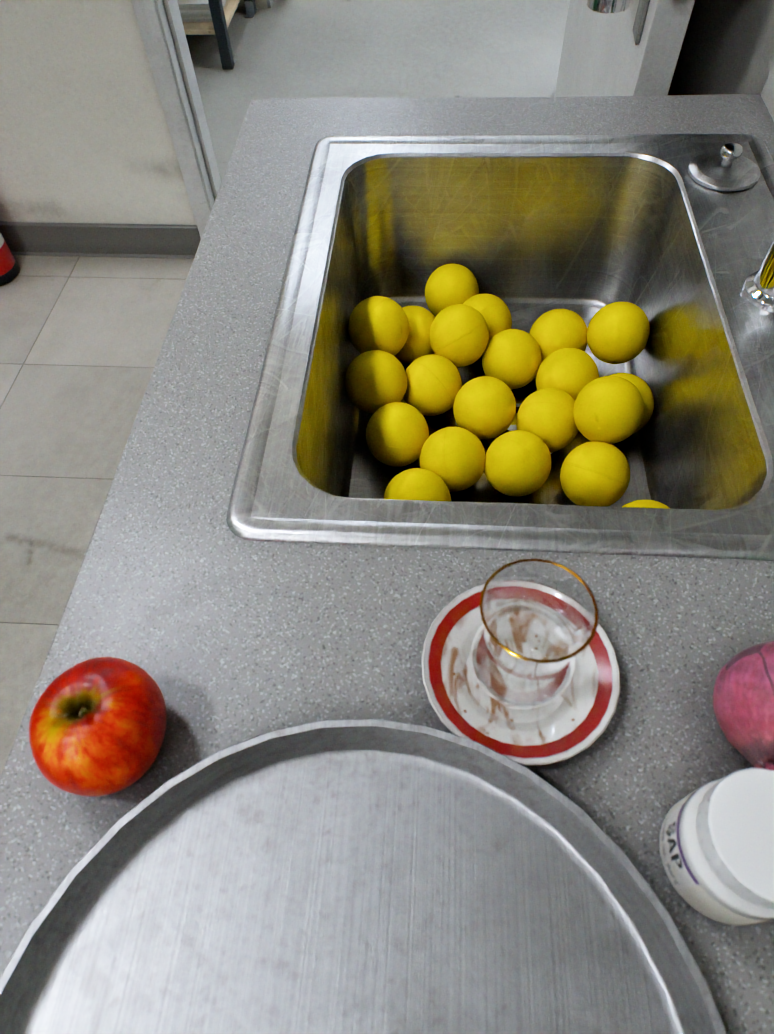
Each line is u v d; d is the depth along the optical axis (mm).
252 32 3116
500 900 331
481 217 772
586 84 1198
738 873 276
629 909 323
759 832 284
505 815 352
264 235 653
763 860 279
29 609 1472
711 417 568
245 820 355
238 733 382
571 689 384
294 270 614
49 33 1698
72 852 351
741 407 520
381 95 2744
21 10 1663
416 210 771
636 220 751
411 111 780
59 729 326
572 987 311
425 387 697
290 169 718
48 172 1993
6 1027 303
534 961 316
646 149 712
